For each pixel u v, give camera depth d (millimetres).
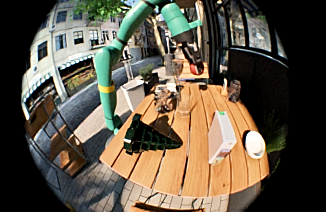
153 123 311
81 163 608
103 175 598
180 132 256
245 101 834
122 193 455
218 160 121
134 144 183
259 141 98
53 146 335
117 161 190
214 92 424
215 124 173
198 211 108
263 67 350
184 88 519
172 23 194
